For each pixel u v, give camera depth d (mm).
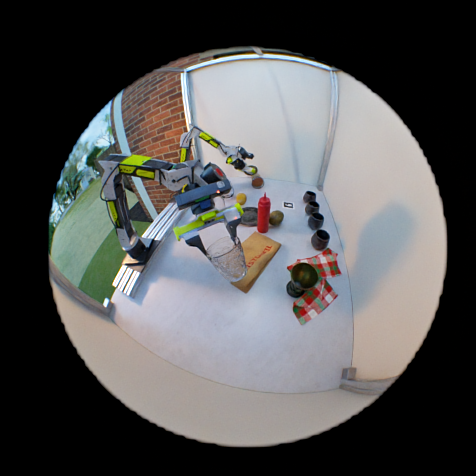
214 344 360
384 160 237
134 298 444
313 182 954
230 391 233
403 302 165
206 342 363
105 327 242
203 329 391
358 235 445
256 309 434
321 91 381
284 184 971
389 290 232
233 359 330
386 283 252
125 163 212
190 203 260
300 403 168
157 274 522
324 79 280
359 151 376
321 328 372
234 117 679
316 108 504
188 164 309
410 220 172
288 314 416
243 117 673
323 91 375
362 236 415
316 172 882
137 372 142
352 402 88
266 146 824
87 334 112
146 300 444
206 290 481
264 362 321
